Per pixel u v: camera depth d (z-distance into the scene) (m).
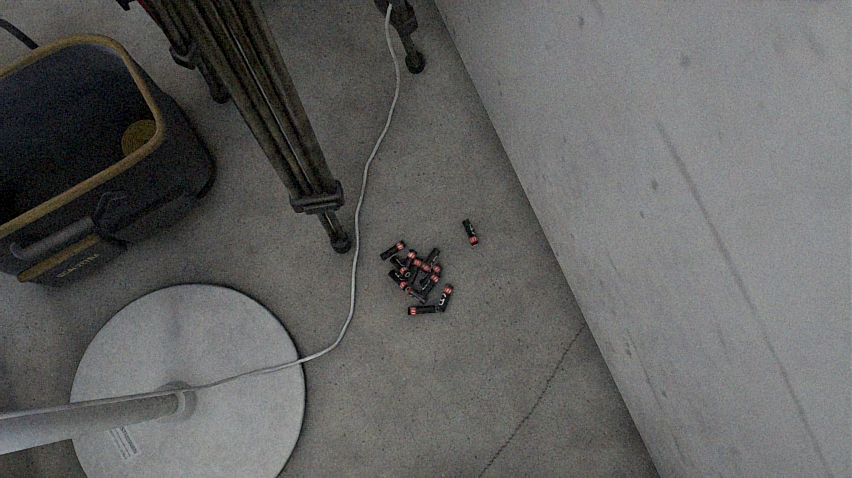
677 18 0.471
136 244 1.114
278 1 1.205
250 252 1.112
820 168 0.391
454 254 1.111
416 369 1.073
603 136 0.693
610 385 1.068
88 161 1.131
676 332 0.720
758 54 0.403
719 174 0.502
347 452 1.047
